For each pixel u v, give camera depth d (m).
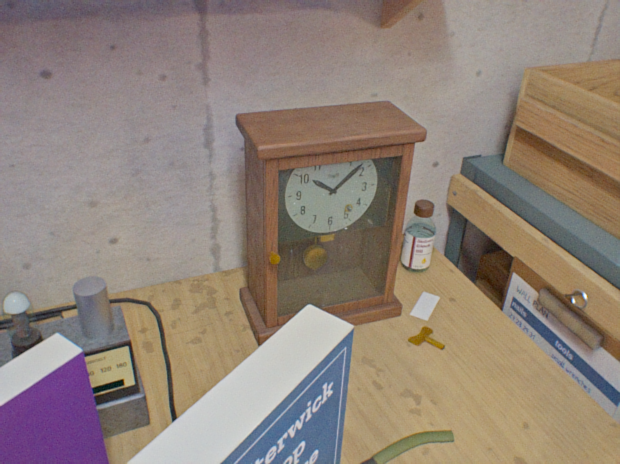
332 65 0.737
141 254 0.765
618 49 0.922
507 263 1.000
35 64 0.601
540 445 0.595
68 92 0.628
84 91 0.634
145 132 0.684
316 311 0.398
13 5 0.567
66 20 0.592
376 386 0.653
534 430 0.610
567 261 0.715
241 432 0.311
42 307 0.747
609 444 0.600
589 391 0.710
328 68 0.736
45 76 0.611
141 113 0.671
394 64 0.772
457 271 0.849
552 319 0.748
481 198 0.848
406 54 0.772
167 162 0.714
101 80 0.635
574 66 0.830
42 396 0.388
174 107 0.683
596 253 0.695
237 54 0.681
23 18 0.576
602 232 0.729
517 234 0.790
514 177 0.851
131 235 0.745
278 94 0.727
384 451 0.572
